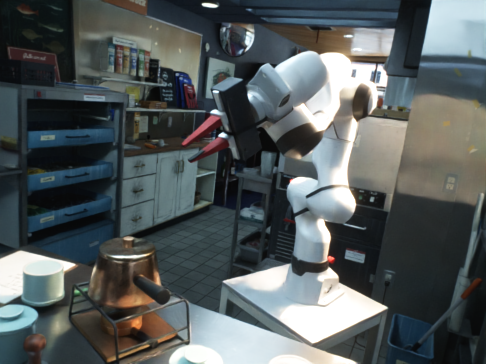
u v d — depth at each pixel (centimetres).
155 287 81.1
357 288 283.2
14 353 83.7
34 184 263.6
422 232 243.6
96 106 332.6
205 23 498.0
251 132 72.5
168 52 443.6
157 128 452.4
